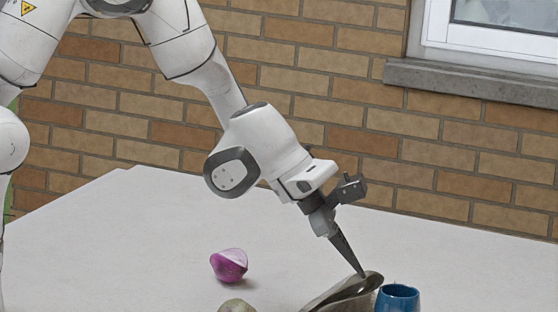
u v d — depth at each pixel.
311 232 2.617
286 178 2.045
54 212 2.590
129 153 3.698
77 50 3.711
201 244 2.480
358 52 3.448
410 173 3.439
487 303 2.307
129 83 3.671
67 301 2.133
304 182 2.015
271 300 2.223
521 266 2.529
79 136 3.743
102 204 2.672
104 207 2.654
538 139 3.319
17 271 2.247
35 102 3.775
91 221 2.556
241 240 2.526
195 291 2.232
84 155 3.747
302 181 2.018
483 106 3.358
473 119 3.367
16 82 1.977
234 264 2.259
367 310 2.214
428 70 3.354
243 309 2.011
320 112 3.499
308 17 3.477
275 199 2.824
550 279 2.468
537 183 3.337
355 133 3.474
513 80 3.319
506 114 3.338
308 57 3.491
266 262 2.413
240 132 2.057
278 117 2.069
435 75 3.349
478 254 2.578
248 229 2.599
